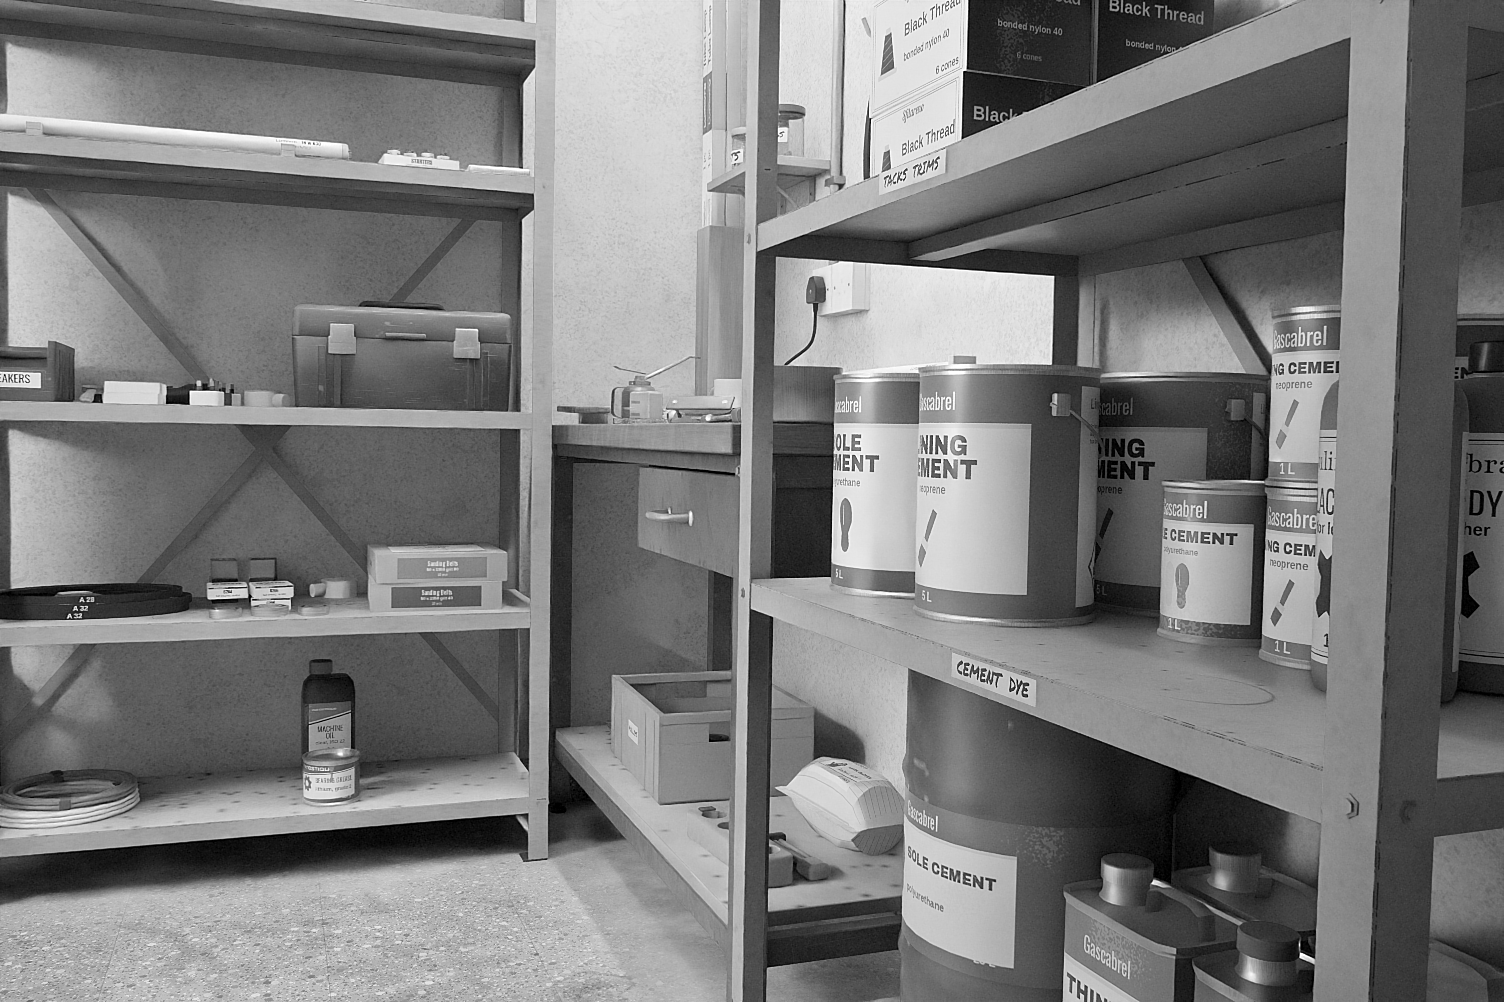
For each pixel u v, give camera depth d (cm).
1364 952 63.2
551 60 229.4
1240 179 103.5
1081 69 130.6
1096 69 131.5
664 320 277.2
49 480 237.5
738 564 157.9
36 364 226.7
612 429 204.2
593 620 275.1
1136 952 111.3
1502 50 74.9
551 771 264.4
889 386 131.8
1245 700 83.0
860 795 185.2
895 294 214.9
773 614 138.9
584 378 271.8
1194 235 141.4
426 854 238.5
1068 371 113.7
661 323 277.0
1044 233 132.5
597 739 254.8
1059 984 127.1
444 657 262.4
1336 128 91.3
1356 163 63.7
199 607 231.0
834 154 233.8
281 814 221.4
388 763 256.7
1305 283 129.4
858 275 223.0
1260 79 82.1
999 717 127.6
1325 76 81.1
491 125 262.3
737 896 148.9
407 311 227.7
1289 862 131.4
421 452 260.8
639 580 278.2
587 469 273.0
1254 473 122.7
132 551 243.1
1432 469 62.6
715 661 275.7
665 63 274.4
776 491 161.7
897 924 166.7
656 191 275.1
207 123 243.8
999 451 113.5
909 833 138.5
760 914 151.3
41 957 188.7
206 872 226.4
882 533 132.7
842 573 136.6
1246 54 71.3
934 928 133.5
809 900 168.3
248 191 244.5
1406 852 63.3
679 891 183.0
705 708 248.8
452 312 230.2
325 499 254.8
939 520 117.1
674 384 278.7
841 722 235.4
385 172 220.8
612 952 194.9
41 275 235.4
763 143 146.6
